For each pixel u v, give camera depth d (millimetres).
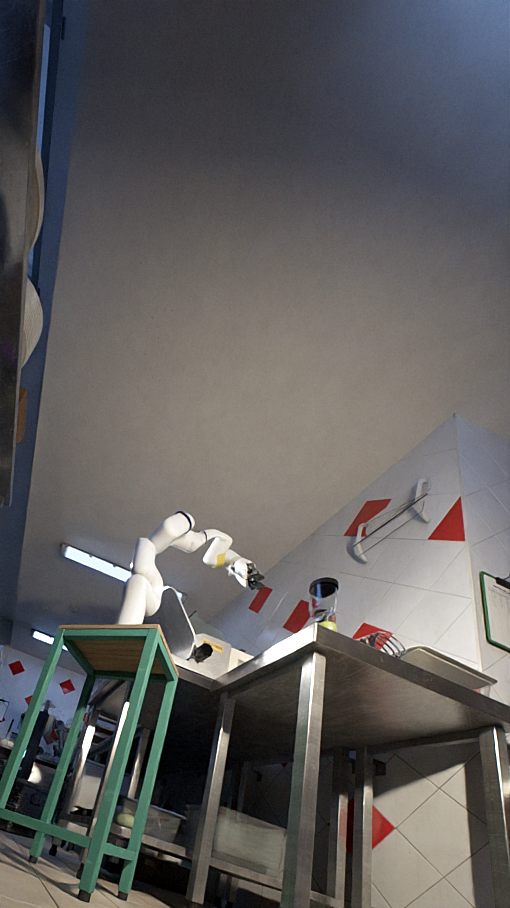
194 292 1618
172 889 1979
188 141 1287
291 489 2261
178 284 1610
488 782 1031
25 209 1016
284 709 1366
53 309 1818
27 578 3942
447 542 1518
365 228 1338
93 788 2541
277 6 1049
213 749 1313
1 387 1466
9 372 1406
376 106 1135
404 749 1304
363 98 1130
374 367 1661
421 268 1381
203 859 1162
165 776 3092
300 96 1156
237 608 3145
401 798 1330
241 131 1240
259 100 1182
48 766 5000
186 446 2217
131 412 2138
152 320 1744
